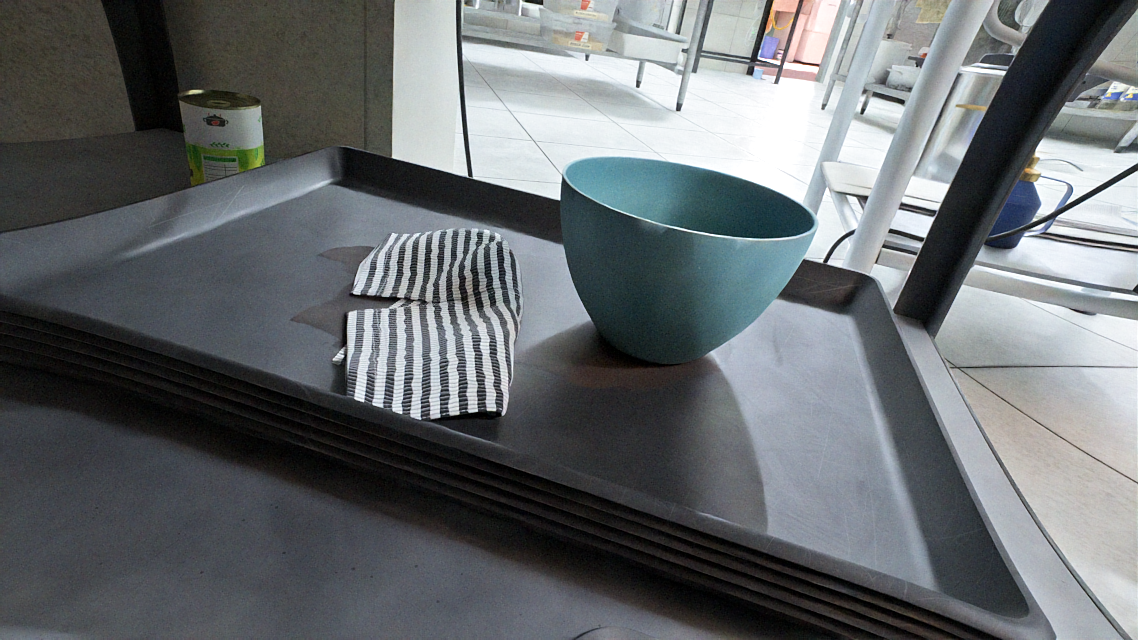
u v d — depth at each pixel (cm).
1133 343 127.9
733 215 51.5
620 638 29.9
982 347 115.7
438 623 29.3
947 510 34.0
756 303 40.5
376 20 77.1
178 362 34.1
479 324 43.1
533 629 29.8
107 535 31.0
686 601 32.5
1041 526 43.0
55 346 36.2
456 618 29.7
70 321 34.8
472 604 30.4
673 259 37.1
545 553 33.8
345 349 41.0
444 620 29.5
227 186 57.0
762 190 49.5
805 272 62.5
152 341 34.0
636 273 38.5
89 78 92.5
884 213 85.0
